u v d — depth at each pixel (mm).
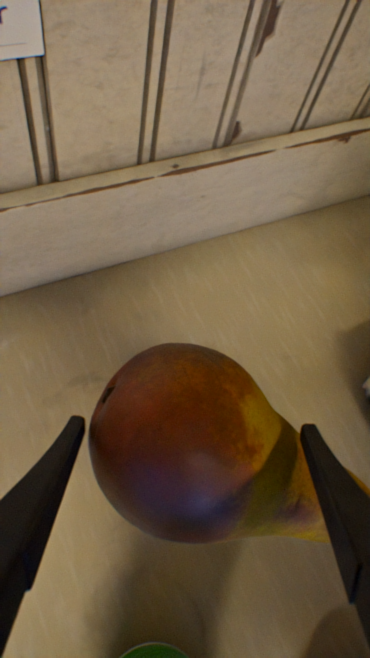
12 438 339
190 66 295
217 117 342
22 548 110
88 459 340
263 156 374
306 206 472
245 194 409
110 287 409
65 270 393
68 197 323
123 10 248
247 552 328
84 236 365
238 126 359
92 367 373
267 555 329
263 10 286
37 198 316
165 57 284
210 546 326
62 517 320
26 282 385
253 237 459
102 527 321
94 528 320
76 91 277
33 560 115
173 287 419
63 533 316
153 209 373
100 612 298
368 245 477
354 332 426
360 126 404
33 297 393
